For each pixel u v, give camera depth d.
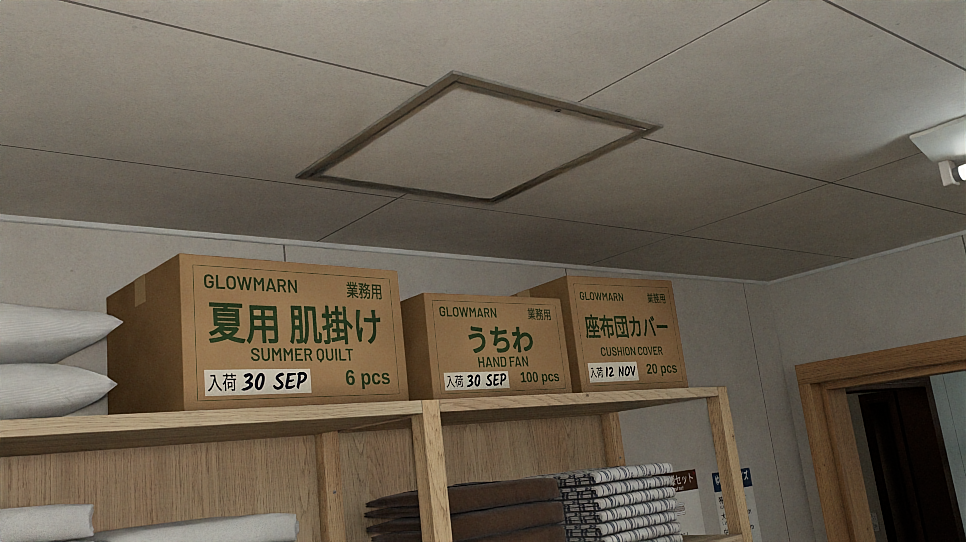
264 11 1.036
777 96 1.475
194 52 1.113
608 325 2.073
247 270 1.495
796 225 2.414
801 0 1.155
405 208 1.860
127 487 1.640
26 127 1.271
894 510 5.819
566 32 1.170
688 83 1.380
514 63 1.244
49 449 1.466
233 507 1.760
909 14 1.230
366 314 1.638
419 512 1.731
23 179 1.464
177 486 1.699
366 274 1.660
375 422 1.723
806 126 1.637
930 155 1.785
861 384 2.962
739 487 2.162
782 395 3.140
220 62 1.146
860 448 5.982
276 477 1.833
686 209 2.121
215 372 1.412
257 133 1.385
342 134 1.428
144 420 1.289
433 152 1.543
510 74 1.277
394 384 1.642
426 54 1.187
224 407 1.408
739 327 3.072
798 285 3.162
